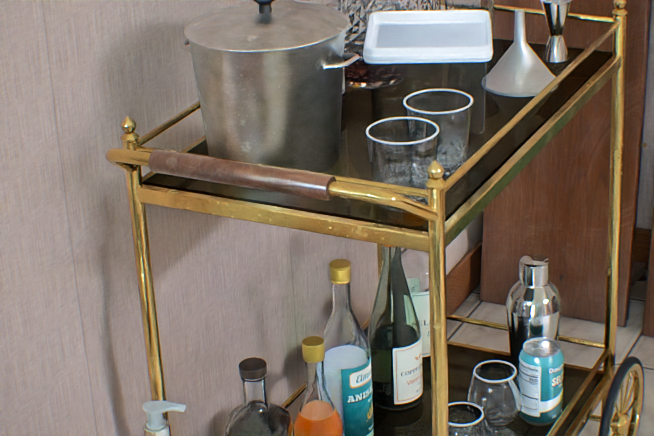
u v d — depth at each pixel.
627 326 2.958
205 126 1.824
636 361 2.441
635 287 3.105
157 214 2.027
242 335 2.291
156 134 1.849
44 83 1.762
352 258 2.599
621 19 2.163
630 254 2.907
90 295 1.914
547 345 2.262
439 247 1.660
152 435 1.524
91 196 1.884
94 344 1.939
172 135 2.030
